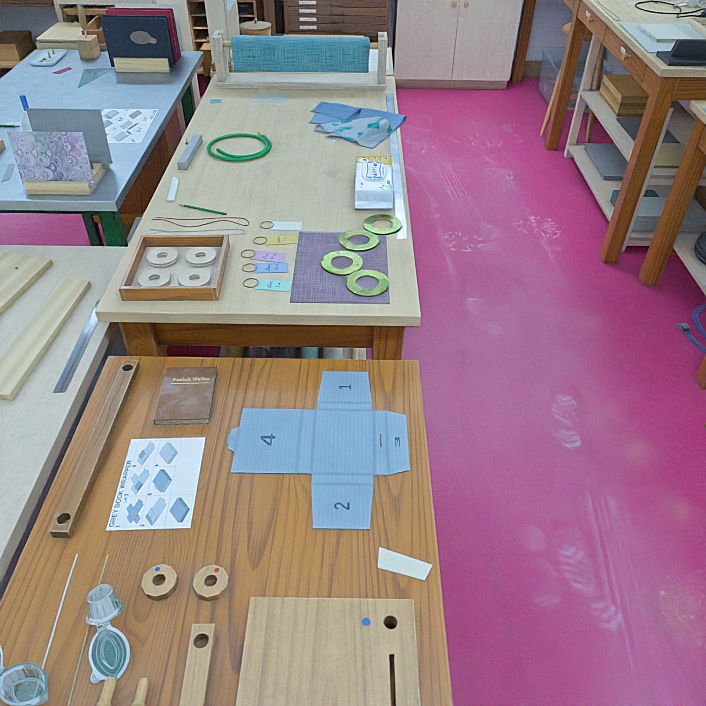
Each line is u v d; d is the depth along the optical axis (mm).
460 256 3096
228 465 1185
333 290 1442
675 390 2424
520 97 4670
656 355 2571
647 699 1604
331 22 4246
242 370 1376
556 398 2387
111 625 959
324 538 1073
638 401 2379
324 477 1164
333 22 4243
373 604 941
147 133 2001
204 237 1546
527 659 1675
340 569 1031
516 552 1907
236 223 1657
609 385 2441
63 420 1265
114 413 1253
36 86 2297
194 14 4266
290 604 940
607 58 4770
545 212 3421
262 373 1370
